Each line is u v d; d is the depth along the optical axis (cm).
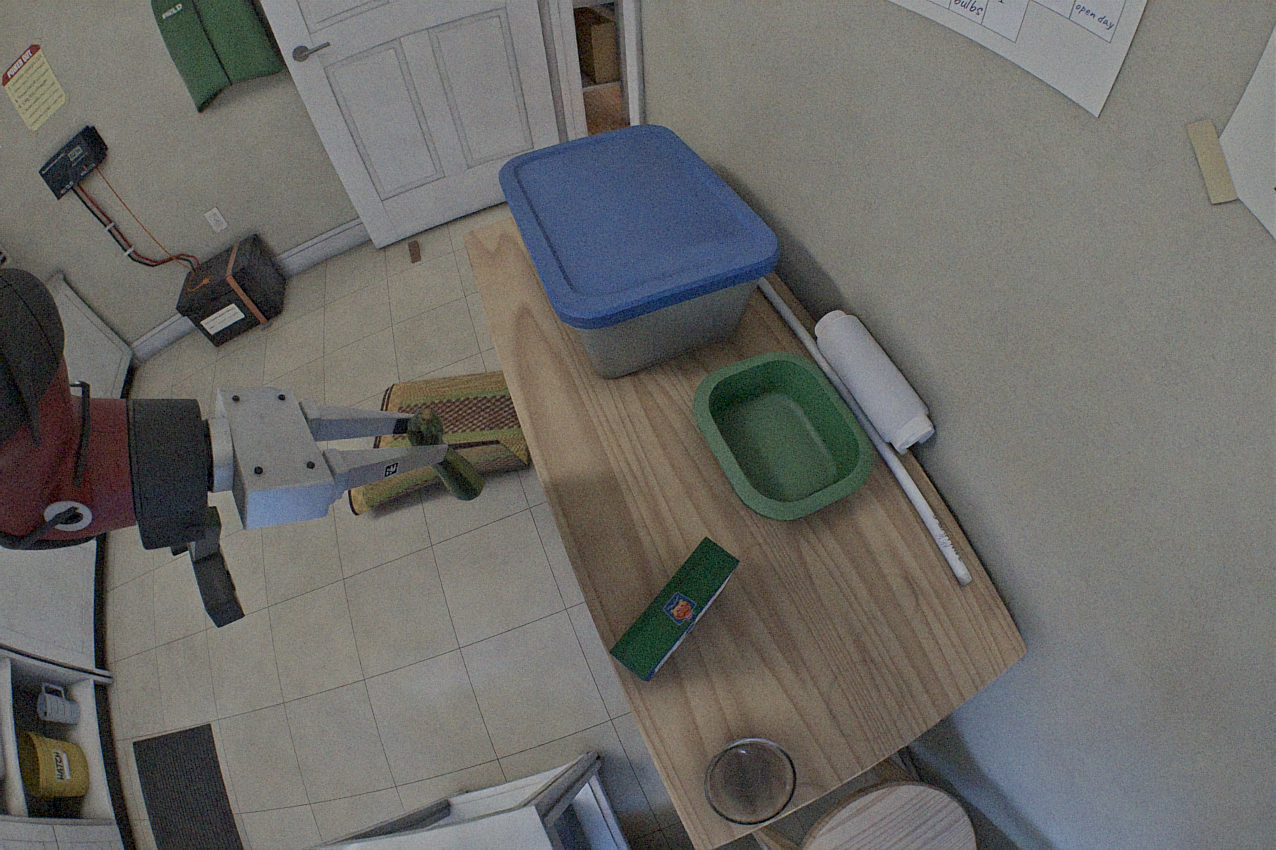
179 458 22.1
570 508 57.9
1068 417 37.1
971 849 51.5
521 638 119.0
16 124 58.7
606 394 65.4
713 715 46.2
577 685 113.2
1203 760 22.2
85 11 52.3
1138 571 31.9
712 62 68.0
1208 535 23.8
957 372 50.2
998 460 48.1
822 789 41.6
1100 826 35.9
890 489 57.6
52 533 15.0
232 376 166.0
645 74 92.0
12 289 8.8
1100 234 27.4
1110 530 34.7
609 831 84.1
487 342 165.9
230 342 175.9
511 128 176.6
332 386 160.1
